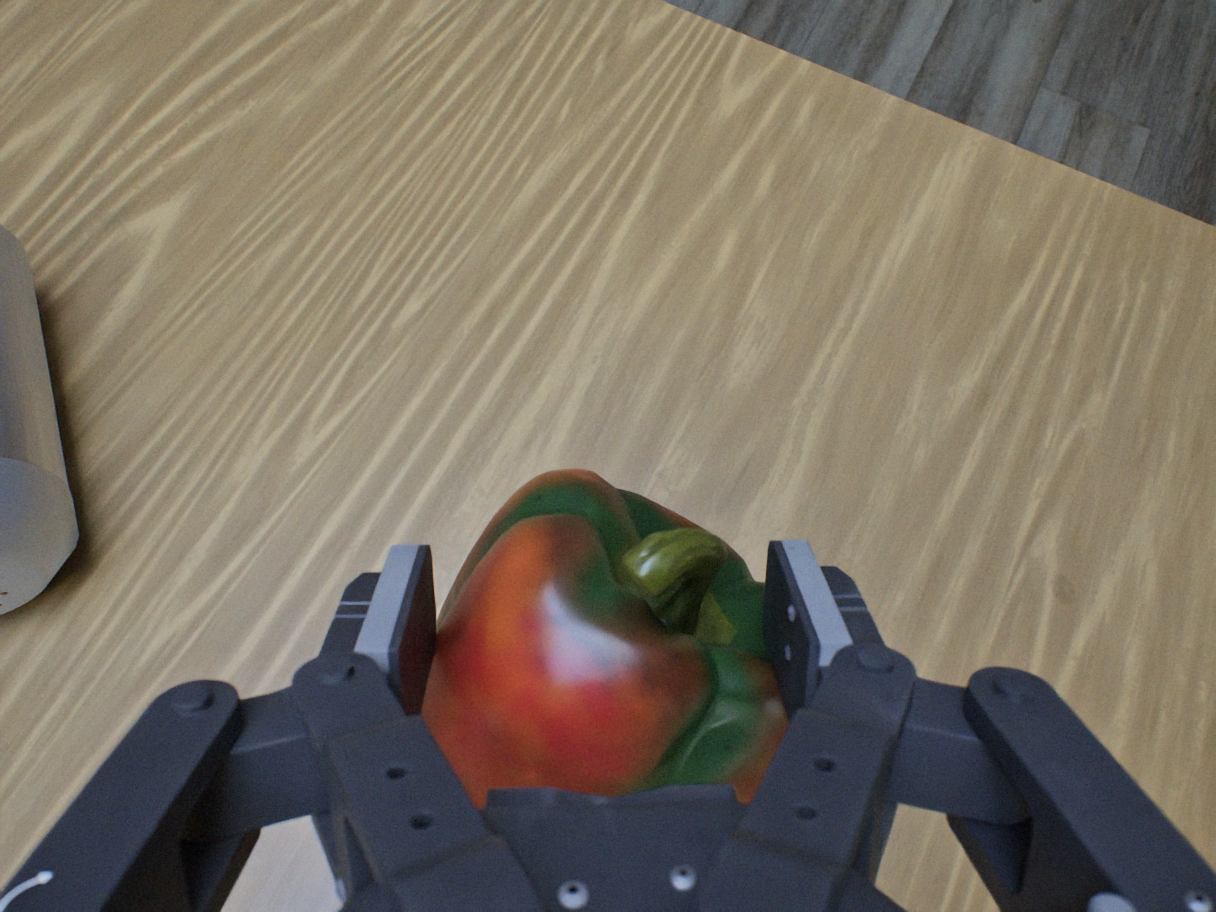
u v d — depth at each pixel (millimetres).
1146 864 115
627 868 116
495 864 105
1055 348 372
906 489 344
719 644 188
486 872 104
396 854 110
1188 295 386
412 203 381
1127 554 339
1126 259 391
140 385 342
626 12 430
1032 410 360
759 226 387
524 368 354
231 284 361
